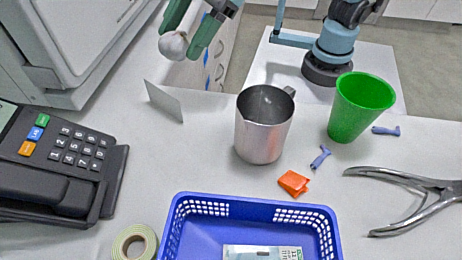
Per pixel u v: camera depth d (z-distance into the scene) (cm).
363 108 34.8
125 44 55.1
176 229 31.6
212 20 36.7
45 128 35.2
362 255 32.7
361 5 64.5
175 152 41.8
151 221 34.6
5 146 31.1
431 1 220.2
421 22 240.6
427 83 195.0
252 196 37.3
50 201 28.9
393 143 44.4
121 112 47.0
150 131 44.4
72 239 32.8
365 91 41.2
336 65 78.0
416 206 37.1
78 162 35.4
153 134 44.0
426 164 41.8
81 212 31.0
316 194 37.8
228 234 33.6
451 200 35.9
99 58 45.9
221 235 33.5
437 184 37.5
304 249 32.7
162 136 43.8
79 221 30.9
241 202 31.1
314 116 47.9
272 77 83.1
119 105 48.1
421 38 236.6
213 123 46.0
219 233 33.6
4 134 31.5
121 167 38.2
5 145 31.1
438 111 176.0
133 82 52.4
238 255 31.7
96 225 34.0
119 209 35.5
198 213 34.2
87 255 31.7
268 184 38.6
